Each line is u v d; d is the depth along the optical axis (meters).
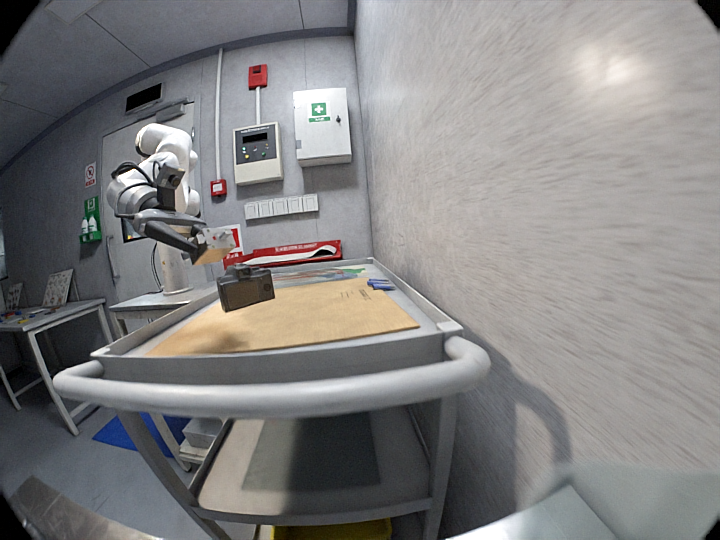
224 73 1.088
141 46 0.738
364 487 0.351
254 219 1.295
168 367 0.209
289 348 0.280
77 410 0.788
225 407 0.138
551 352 0.173
